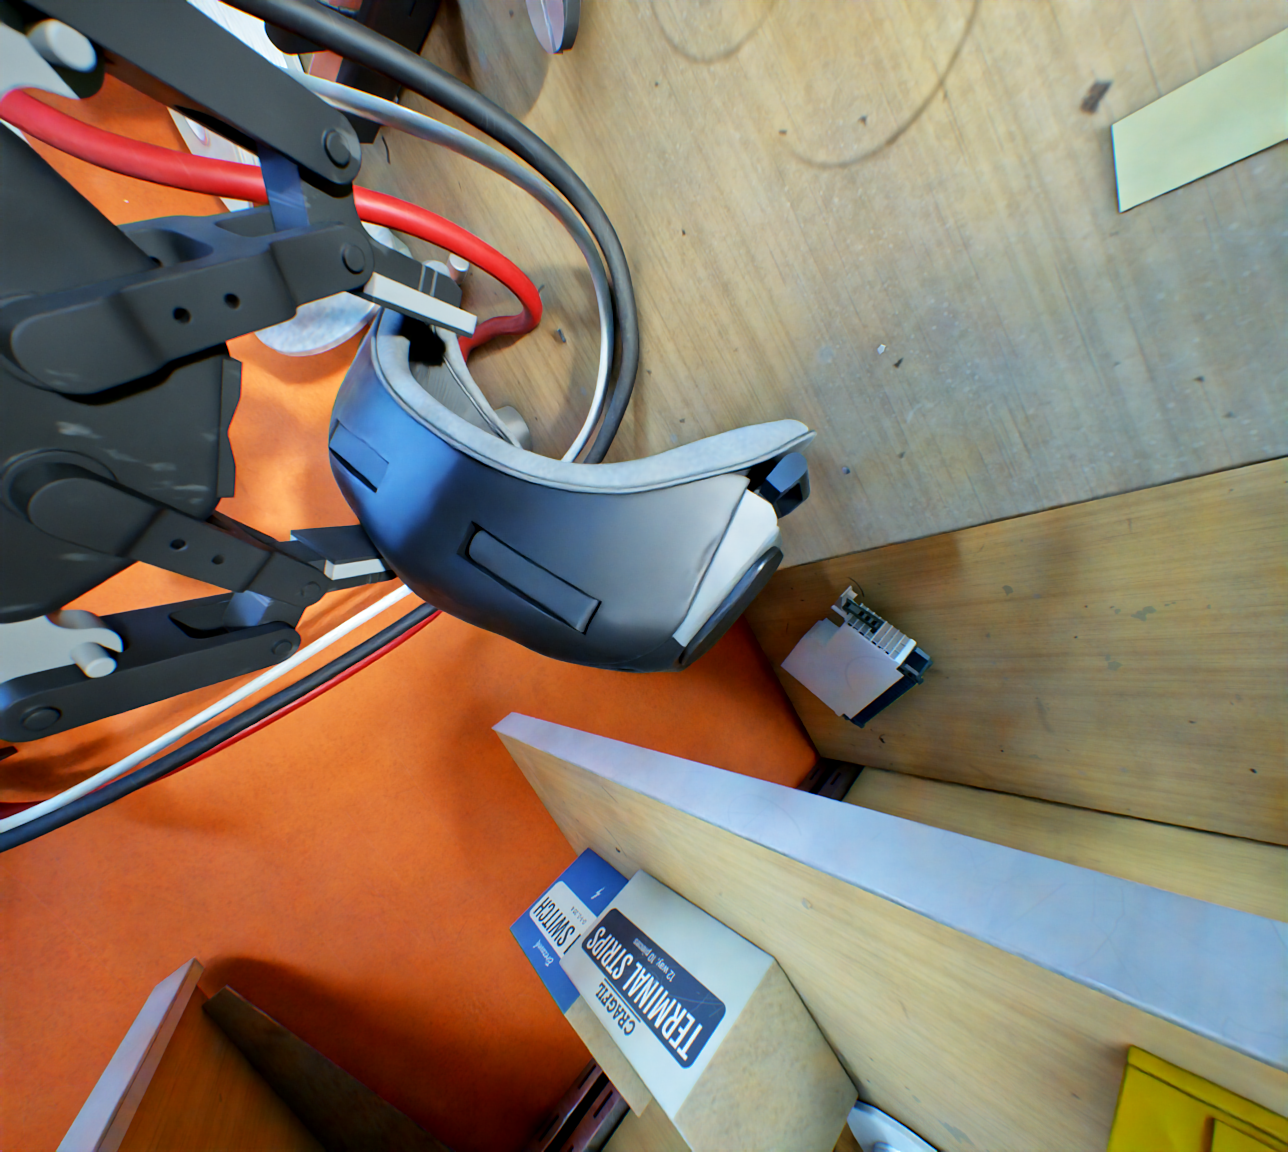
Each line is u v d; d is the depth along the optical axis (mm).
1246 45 101
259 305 98
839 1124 236
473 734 526
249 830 424
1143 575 356
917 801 608
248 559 119
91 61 72
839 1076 240
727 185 188
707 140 185
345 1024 439
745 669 728
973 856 134
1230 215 112
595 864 431
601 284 248
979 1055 146
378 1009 452
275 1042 384
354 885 456
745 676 726
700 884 262
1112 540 358
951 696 525
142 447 97
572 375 314
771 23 154
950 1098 175
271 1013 415
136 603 409
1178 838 433
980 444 171
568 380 319
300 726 452
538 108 231
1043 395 152
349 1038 439
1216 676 355
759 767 716
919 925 134
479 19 230
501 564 126
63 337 76
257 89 87
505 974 509
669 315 237
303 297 108
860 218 163
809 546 246
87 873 374
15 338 73
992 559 425
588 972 288
